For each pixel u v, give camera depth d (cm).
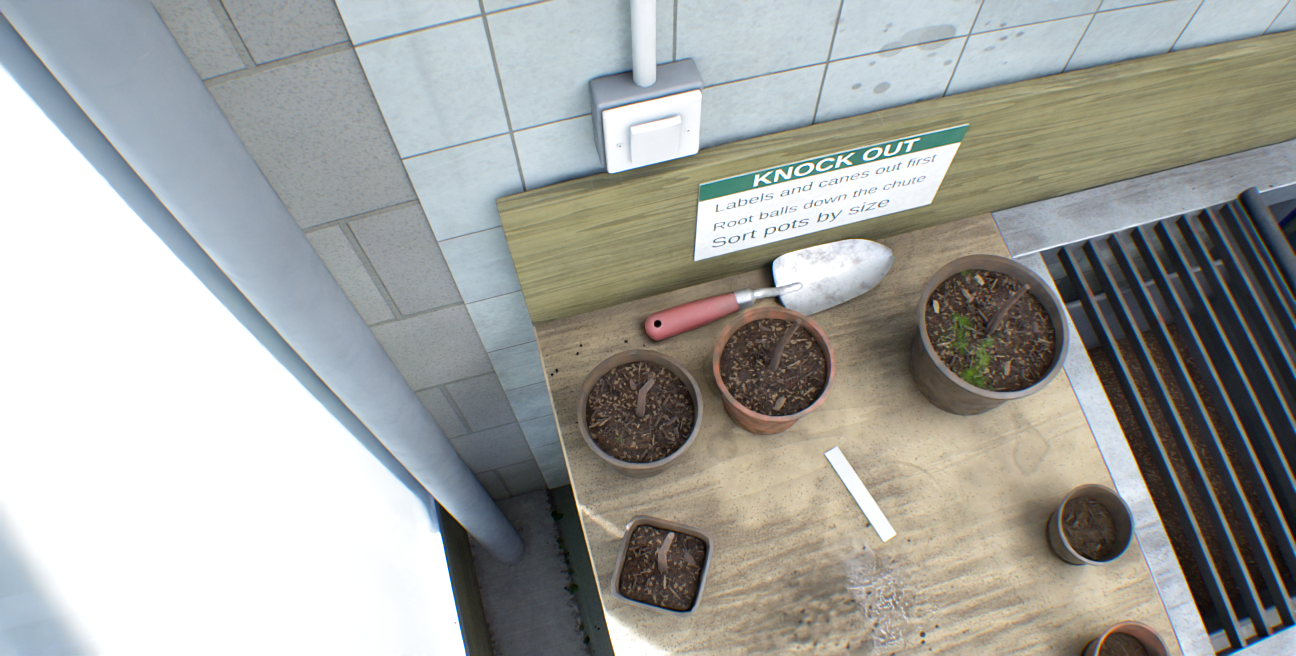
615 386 96.5
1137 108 99.7
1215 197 116.2
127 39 43.3
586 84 76.8
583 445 103.4
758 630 94.9
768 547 98.5
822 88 86.3
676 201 92.3
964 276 99.0
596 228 92.8
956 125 93.0
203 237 59.6
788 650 94.0
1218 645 172.1
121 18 42.2
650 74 74.2
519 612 178.5
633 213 92.1
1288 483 100.6
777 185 94.3
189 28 59.0
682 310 106.4
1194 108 103.4
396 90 70.8
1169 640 93.0
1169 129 106.9
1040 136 99.9
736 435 103.7
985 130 95.5
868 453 102.6
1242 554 149.7
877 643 94.0
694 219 96.6
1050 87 91.5
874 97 90.0
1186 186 117.0
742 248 105.3
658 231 96.8
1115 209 115.5
